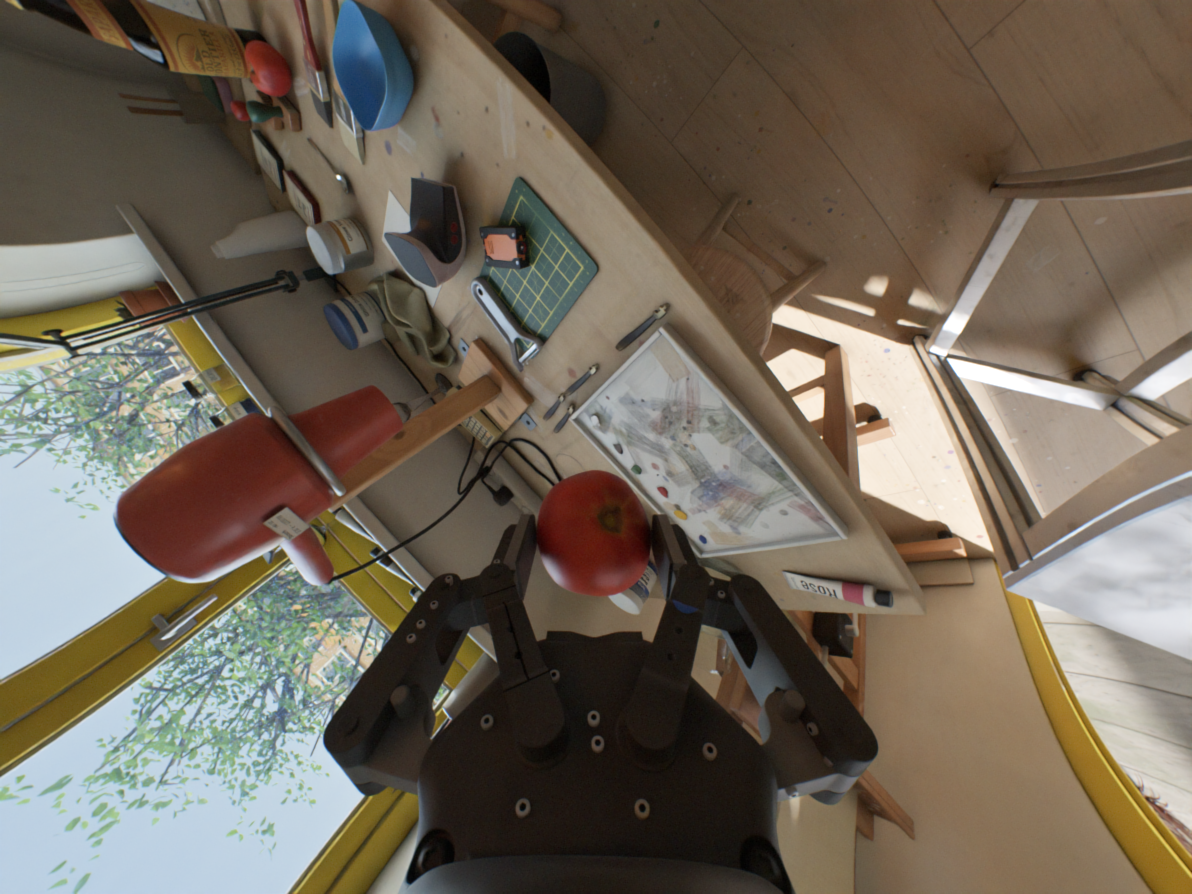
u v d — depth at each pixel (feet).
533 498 2.256
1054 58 1.285
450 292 1.535
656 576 1.871
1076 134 1.355
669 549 0.423
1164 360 1.368
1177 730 2.571
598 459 1.610
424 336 1.716
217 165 2.172
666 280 0.910
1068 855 1.463
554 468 1.910
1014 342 1.953
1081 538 0.711
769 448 0.966
